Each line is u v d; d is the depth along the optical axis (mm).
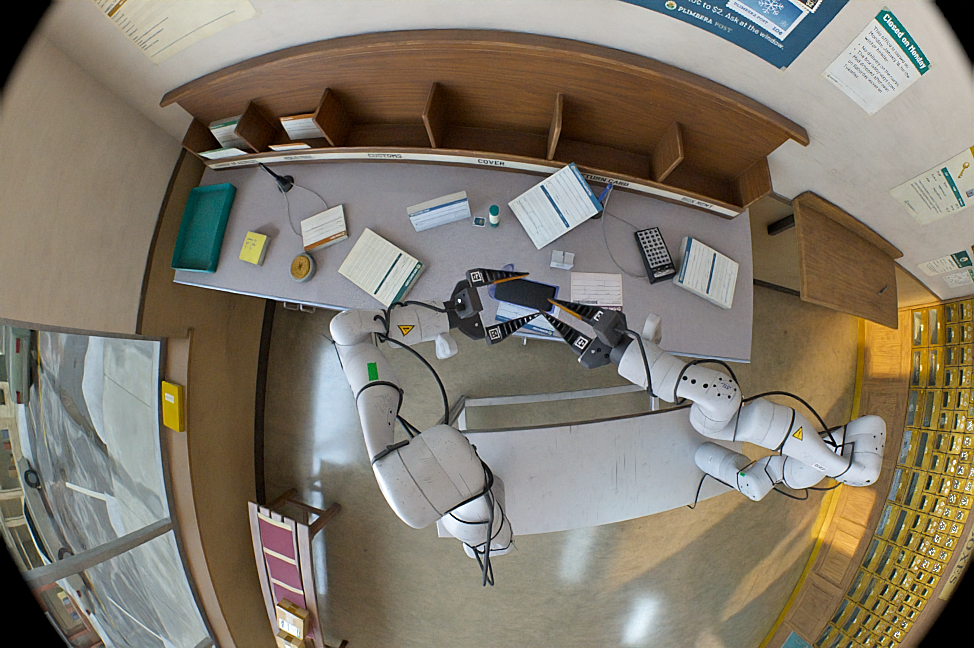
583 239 865
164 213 878
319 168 902
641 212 871
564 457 920
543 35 521
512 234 868
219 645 899
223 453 1354
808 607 1180
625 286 850
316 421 1761
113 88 395
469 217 875
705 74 501
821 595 1123
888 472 1043
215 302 1301
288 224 884
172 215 931
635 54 515
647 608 1584
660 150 770
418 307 595
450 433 332
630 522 1672
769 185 655
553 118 751
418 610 1617
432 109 703
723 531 1636
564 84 647
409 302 567
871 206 601
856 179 544
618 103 670
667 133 721
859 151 443
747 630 1474
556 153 861
